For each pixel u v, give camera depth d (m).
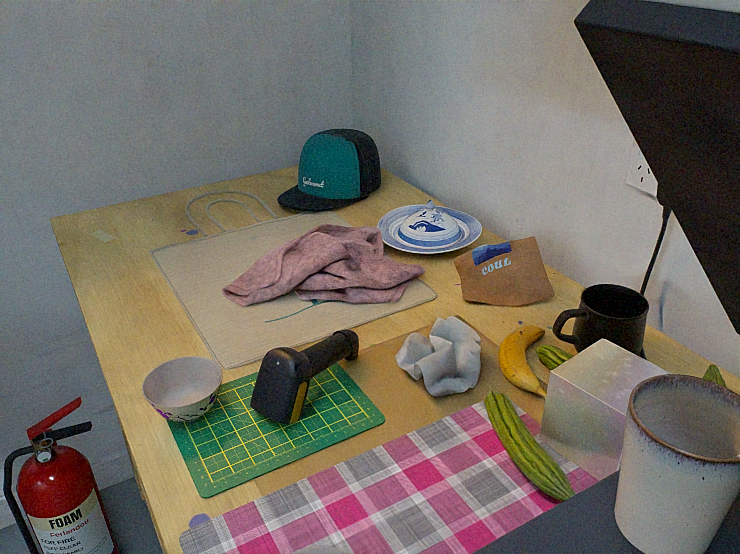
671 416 0.500
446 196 1.392
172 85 1.403
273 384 0.778
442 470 0.733
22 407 1.556
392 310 1.017
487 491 0.706
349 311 1.015
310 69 1.549
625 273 1.015
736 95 0.272
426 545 0.649
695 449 0.501
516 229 1.217
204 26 1.383
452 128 1.307
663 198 0.881
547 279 1.014
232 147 1.536
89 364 1.595
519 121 1.130
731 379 0.863
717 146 0.318
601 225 1.031
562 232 1.112
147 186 1.473
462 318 0.999
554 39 1.011
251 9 1.417
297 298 1.052
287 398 0.771
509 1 1.073
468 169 1.297
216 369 0.825
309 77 1.557
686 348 0.924
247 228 1.277
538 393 0.833
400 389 0.857
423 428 0.791
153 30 1.336
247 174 1.586
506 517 0.676
